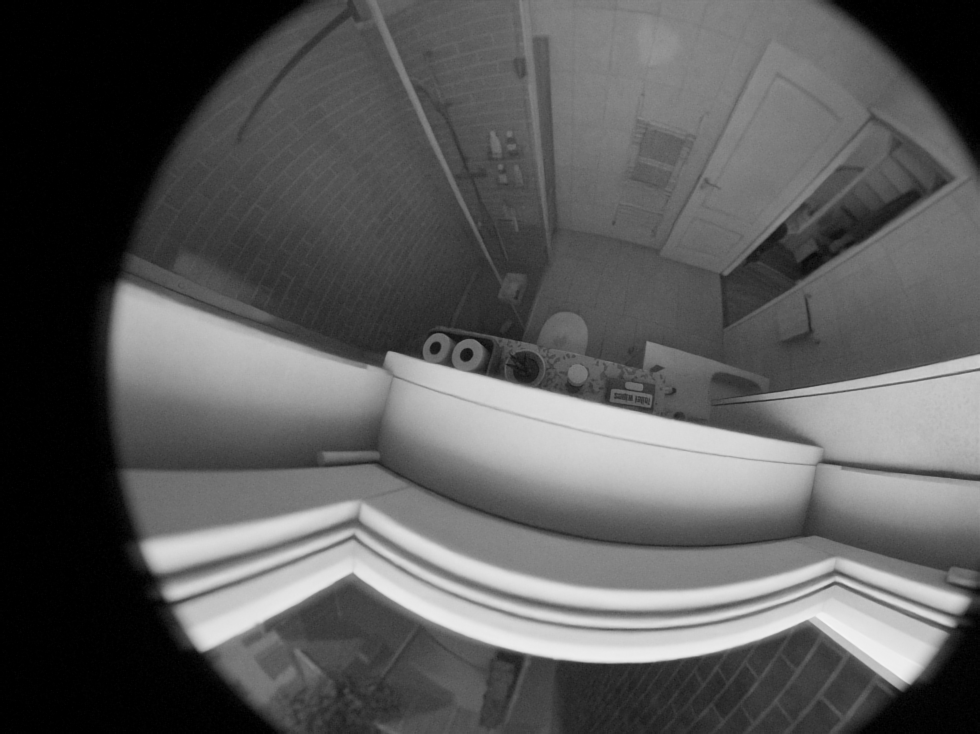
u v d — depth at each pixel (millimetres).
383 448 207
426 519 118
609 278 2025
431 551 93
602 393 635
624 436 214
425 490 193
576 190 1620
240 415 53
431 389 227
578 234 2154
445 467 205
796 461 201
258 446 66
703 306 1978
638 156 1082
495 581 90
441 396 221
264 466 69
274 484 54
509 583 91
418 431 213
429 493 191
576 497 201
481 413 218
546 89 664
